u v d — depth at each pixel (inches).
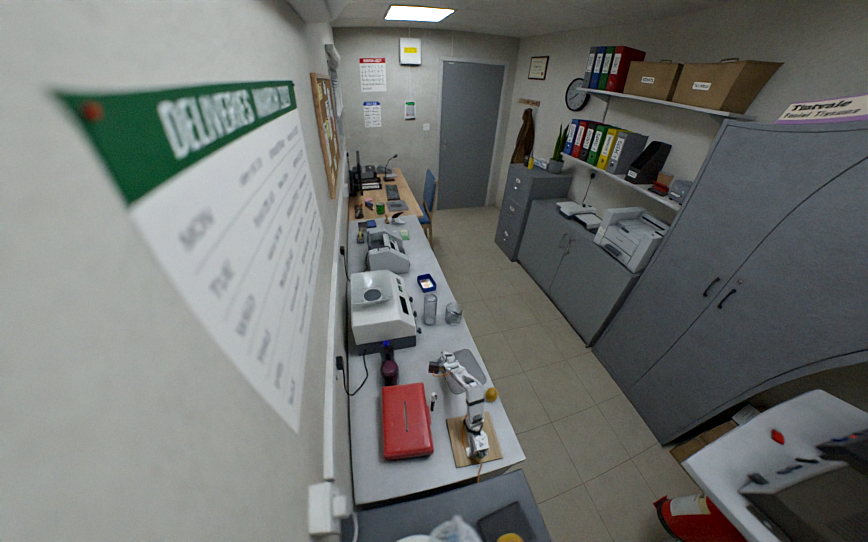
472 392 30.37
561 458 53.93
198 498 6.57
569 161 98.19
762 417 25.65
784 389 40.12
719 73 38.19
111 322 5.19
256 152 16.10
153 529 5.01
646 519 41.39
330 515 14.86
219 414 8.94
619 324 66.58
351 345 46.75
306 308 24.36
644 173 61.02
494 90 124.74
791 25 35.96
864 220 25.80
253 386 12.05
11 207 3.66
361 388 40.10
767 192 32.07
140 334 6.06
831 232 27.38
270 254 17.09
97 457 4.28
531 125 115.13
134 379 5.55
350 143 125.87
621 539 39.39
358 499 27.80
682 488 44.81
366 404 38.00
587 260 74.84
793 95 36.12
